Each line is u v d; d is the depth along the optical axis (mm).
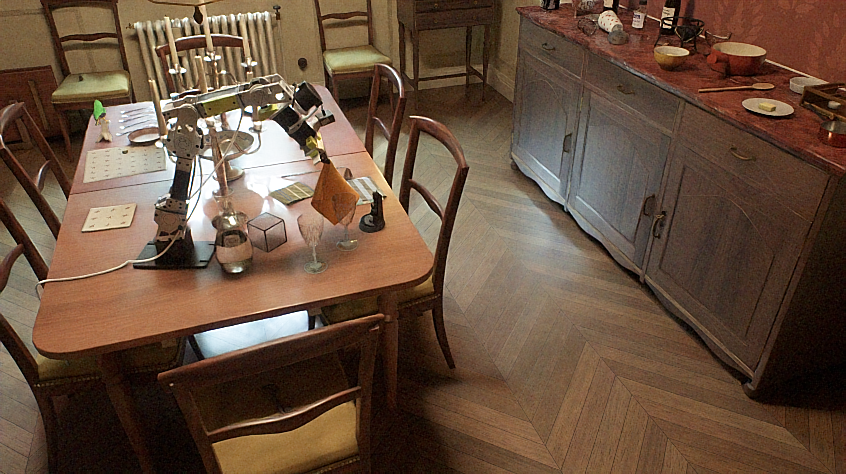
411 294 2175
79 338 1522
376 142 4298
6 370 2472
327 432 1638
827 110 2121
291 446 1603
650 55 2688
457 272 3017
